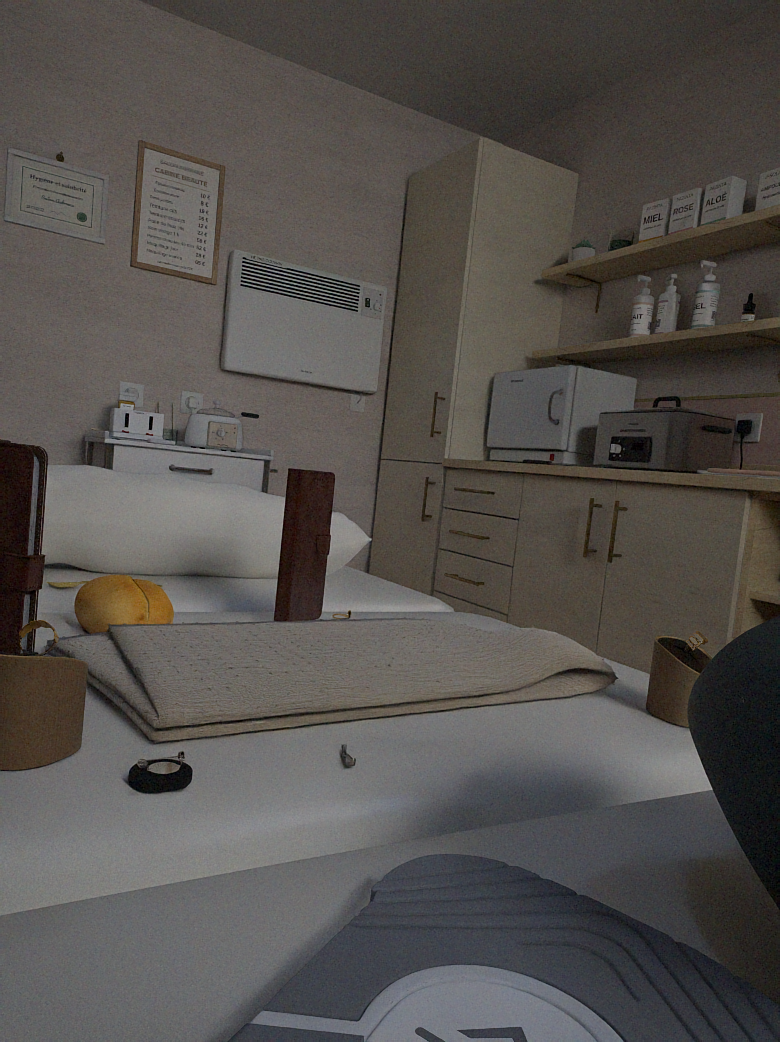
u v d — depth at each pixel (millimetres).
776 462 2237
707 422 2162
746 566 1789
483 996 238
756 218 2126
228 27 2783
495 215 2858
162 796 375
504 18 2557
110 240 2724
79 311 2701
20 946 257
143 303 2800
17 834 330
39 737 387
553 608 2315
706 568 1859
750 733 250
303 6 2608
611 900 320
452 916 278
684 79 2612
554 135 3168
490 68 2863
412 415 3091
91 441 2690
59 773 386
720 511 1834
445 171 2976
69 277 2674
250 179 2939
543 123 3233
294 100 2988
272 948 266
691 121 2575
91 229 2683
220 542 1012
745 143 2393
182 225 2824
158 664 517
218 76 2841
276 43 2850
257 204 2962
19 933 264
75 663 400
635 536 2054
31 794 362
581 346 2685
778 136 2299
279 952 264
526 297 2970
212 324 2930
